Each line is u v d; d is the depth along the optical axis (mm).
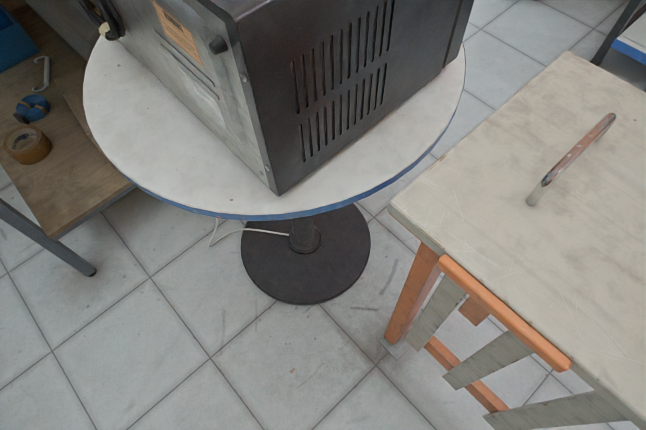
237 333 1181
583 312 318
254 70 349
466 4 526
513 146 395
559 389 1078
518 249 345
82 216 1095
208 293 1241
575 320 316
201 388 1115
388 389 1095
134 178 559
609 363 300
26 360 1169
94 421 1087
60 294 1259
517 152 392
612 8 1772
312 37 371
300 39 362
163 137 591
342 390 1098
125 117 612
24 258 1321
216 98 440
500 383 1090
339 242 1274
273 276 1230
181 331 1190
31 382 1140
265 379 1119
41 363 1163
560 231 351
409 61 521
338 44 402
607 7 1777
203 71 417
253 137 447
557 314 318
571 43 1682
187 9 356
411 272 724
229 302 1225
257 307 1214
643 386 292
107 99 631
